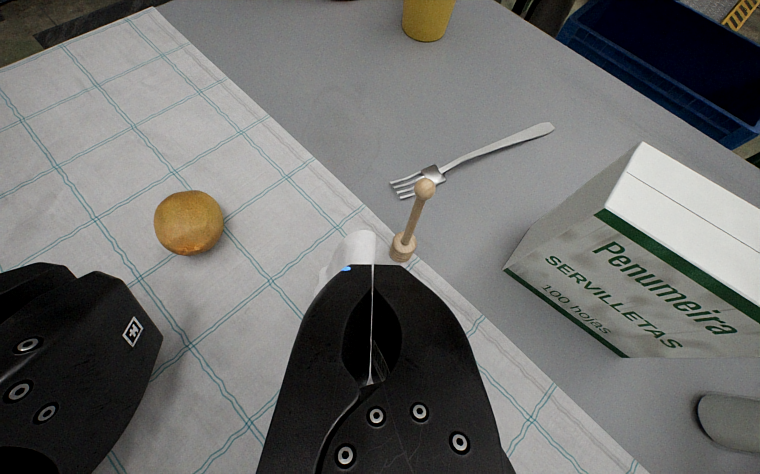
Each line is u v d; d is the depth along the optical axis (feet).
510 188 0.988
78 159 0.904
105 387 0.470
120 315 0.496
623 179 0.536
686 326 0.585
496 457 0.241
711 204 0.530
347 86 1.105
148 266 0.799
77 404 0.429
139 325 0.543
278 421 0.258
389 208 0.926
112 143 0.934
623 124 1.139
